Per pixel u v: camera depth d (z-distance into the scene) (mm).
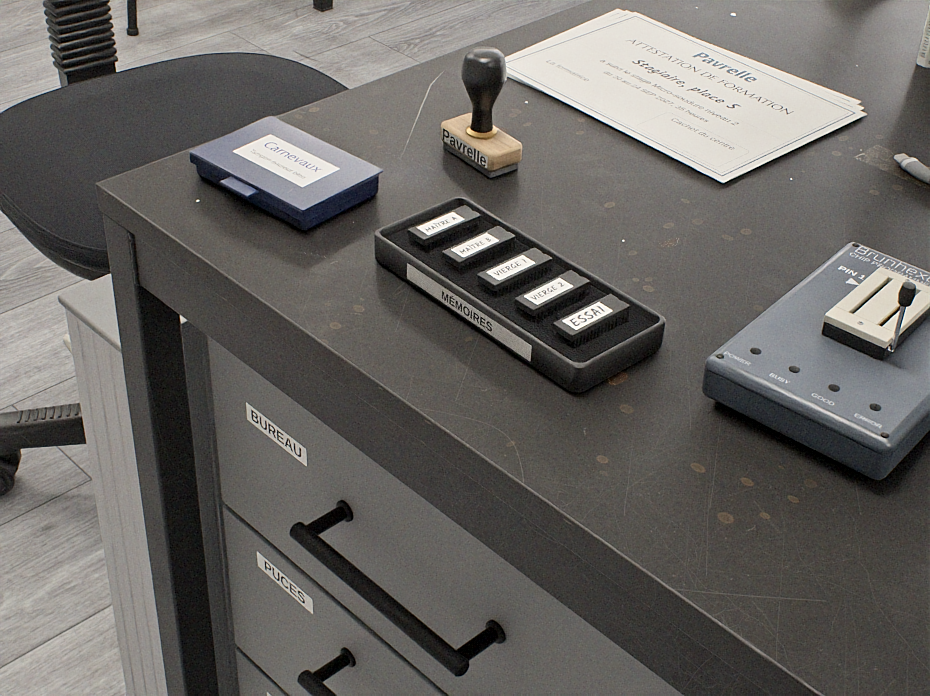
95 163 1404
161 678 1148
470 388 694
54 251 1309
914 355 681
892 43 1044
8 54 2668
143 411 924
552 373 697
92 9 1586
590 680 724
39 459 1751
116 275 872
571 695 743
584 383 689
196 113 1496
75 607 1556
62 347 1937
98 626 1536
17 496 1696
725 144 903
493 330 720
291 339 741
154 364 899
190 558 1010
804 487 644
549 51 1007
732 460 657
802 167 886
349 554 865
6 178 1385
